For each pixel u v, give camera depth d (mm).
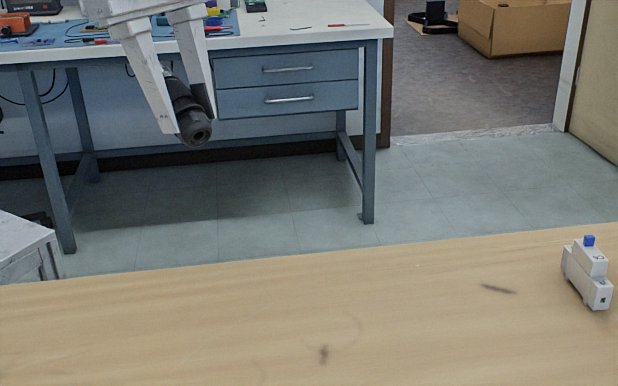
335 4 2406
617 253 764
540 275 731
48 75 2739
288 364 617
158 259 2322
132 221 2570
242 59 2125
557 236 801
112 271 2264
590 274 665
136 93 2828
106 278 753
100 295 724
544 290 706
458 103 3620
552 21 4270
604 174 2797
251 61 2133
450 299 697
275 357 626
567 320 661
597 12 2865
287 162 3009
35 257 1166
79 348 647
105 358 633
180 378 605
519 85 3855
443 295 704
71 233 2346
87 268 2286
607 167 2856
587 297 674
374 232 2437
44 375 615
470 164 2927
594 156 2959
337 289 720
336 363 616
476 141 3151
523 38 4289
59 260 1212
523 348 626
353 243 2374
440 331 652
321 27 2103
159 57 2071
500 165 2908
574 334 642
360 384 591
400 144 3148
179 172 2951
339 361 619
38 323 684
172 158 2991
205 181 2862
